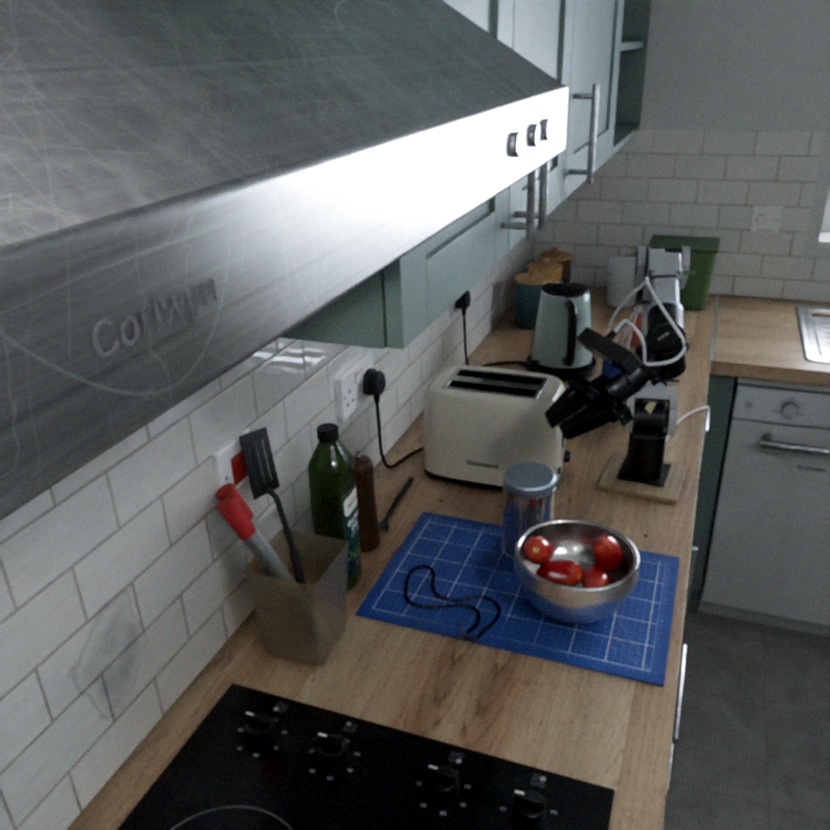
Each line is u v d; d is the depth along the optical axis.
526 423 1.407
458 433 1.463
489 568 1.270
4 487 0.148
